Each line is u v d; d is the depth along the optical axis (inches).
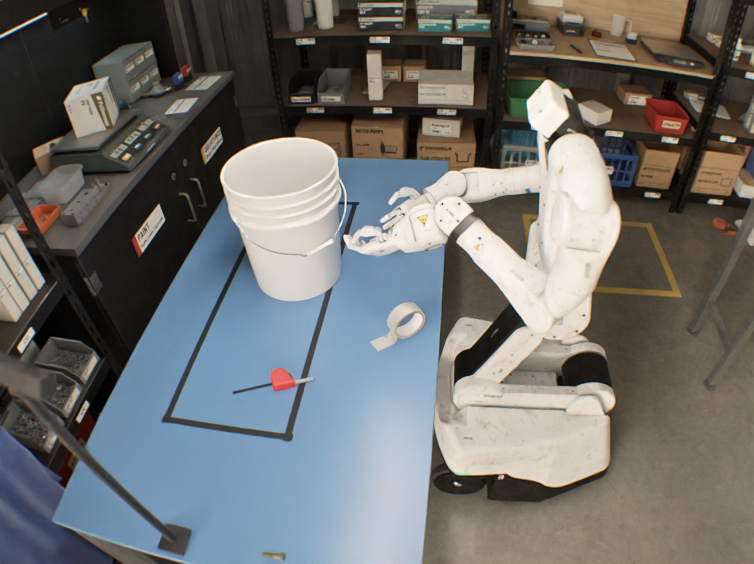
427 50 127.01
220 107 82.74
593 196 31.28
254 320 53.33
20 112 59.71
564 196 32.36
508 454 55.64
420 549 35.25
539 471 57.86
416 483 39.33
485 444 55.31
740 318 85.17
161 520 37.08
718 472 63.44
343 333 51.52
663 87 111.30
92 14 71.28
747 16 102.59
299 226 47.35
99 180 59.25
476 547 59.98
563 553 58.20
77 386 51.51
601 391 55.42
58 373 50.57
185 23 116.91
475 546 60.09
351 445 42.16
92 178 59.85
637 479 64.65
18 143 60.33
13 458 37.40
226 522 37.15
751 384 74.02
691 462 65.36
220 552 35.27
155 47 82.08
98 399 73.55
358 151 113.90
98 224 52.71
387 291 55.71
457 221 43.83
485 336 58.21
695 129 99.15
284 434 43.13
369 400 45.47
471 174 57.57
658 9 97.63
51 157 58.84
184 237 74.58
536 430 56.15
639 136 98.96
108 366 56.65
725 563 53.43
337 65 133.81
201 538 36.08
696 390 74.57
